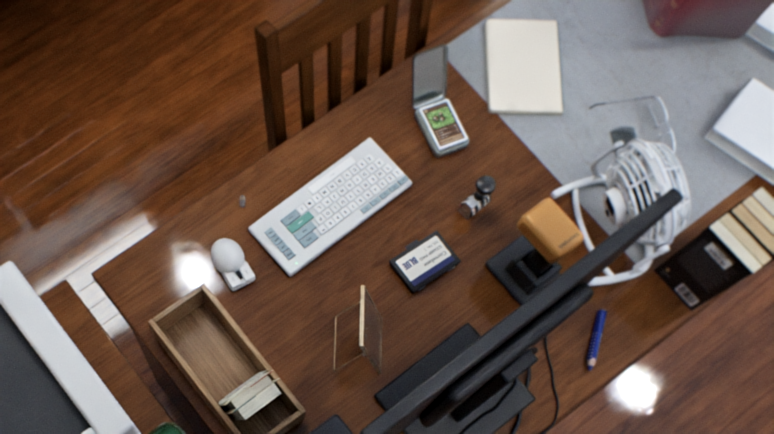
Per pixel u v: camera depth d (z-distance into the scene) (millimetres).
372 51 2370
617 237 959
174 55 2362
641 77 1494
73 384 1152
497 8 1524
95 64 2353
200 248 1414
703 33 1505
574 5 1526
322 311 1390
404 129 1467
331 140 1461
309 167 1449
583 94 1485
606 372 1370
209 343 1368
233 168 2284
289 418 1272
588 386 1365
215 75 2348
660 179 1213
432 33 2384
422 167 1451
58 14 2389
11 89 2333
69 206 2255
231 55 2363
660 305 1397
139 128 2309
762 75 1497
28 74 2344
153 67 2353
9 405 1180
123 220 2247
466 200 1408
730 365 2168
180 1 2402
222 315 1314
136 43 2369
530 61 1488
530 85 1477
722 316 2198
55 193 2263
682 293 1385
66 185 2269
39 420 1175
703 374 2162
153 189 2268
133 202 2259
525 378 1367
